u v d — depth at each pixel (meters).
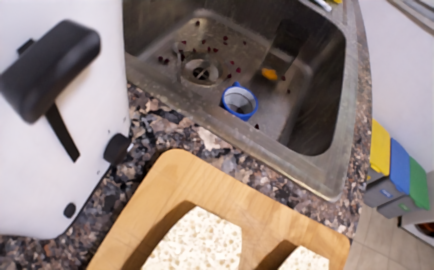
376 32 0.896
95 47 0.059
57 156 0.104
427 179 1.177
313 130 0.358
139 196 0.178
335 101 0.332
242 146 0.239
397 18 0.763
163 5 0.454
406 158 1.138
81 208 0.159
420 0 0.684
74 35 0.055
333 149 0.268
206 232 0.159
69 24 0.057
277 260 0.175
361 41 0.474
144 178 0.202
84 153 0.133
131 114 0.231
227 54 0.549
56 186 0.113
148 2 0.400
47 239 0.141
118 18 0.109
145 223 0.168
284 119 0.487
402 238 1.219
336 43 0.479
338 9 0.558
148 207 0.175
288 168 0.238
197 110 0.248
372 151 1.065
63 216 0.133
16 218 0.083
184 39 0.542
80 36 0.055
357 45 0.450
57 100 0.088
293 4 0.492
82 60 0.056
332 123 0.300
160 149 0.220
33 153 0.082
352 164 0.267
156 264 0.136
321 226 0.199
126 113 0.180
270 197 0.221
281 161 0.241
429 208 0.984
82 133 0.122
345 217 0.227
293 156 0.248
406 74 0.923
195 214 0.165
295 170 0.239
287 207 0.202
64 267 0.138
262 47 0.595
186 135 0.234
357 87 0.356
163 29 0.514
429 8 0.696
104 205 0.181
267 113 0.485
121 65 0.138
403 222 1.202
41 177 0.094
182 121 0.241
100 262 0.141
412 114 1.043
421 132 1.064
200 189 0.193
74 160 0.121
